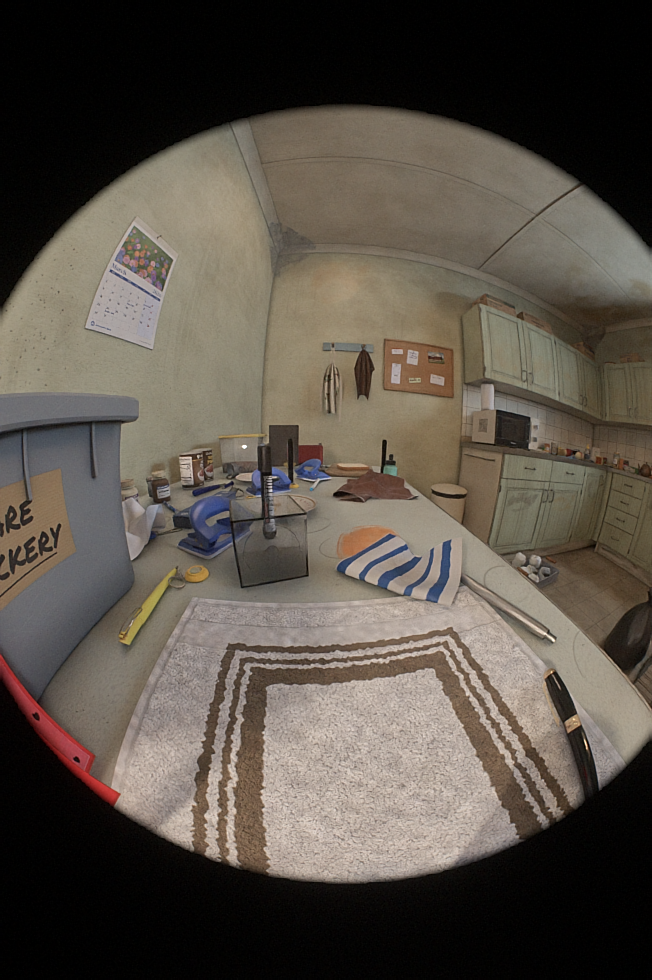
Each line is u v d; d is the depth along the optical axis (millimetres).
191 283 563
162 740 52
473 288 1525
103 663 83
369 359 1663
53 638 54
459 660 136
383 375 1761
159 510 307
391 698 111
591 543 1684
